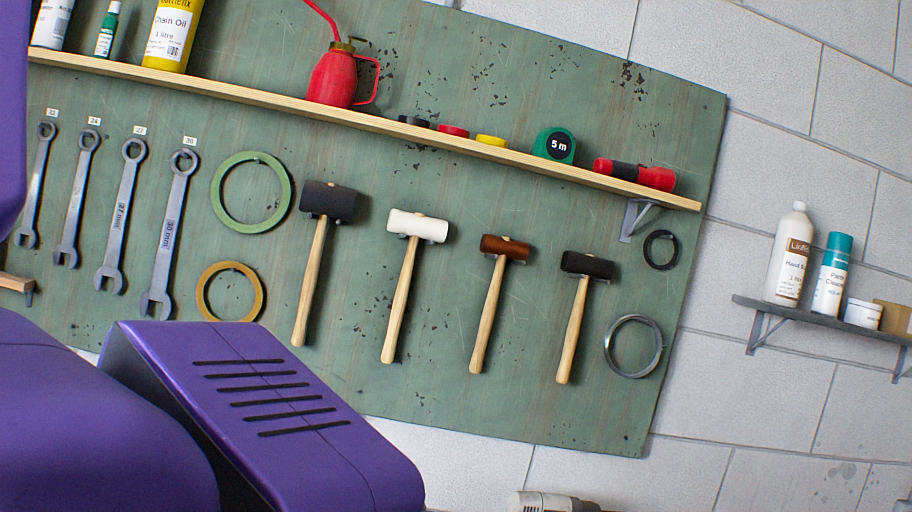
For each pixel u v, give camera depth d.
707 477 1.628
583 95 1.447
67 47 1.275
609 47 1.484
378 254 1.416
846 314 1.566
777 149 1.571
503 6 1.441
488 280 1.455
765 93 1.552
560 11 1.460
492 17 1.440
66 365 0.321
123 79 1.302
